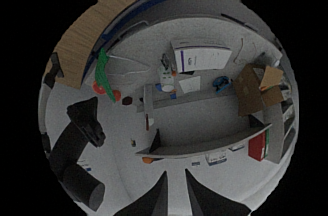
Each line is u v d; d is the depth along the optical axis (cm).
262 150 19.4
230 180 36.4
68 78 12.0
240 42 11.5
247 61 19.9
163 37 16.3
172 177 54.7
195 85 49.9
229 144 31.7
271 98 19.8
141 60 24.6
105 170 52.9
